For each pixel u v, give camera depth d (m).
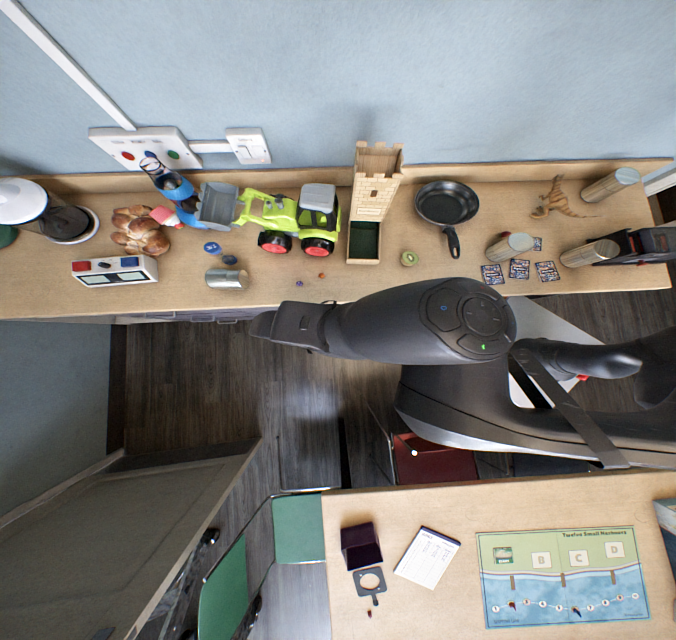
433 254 0.671
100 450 1.283
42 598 0.602
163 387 1.460
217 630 0.684
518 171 0.663
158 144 0.501
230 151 0.545
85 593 0.602
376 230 0.669
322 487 1.005
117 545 0.738
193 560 1.183
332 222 0.519
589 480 0.743
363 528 0.692
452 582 0.696
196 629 1.282
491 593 0.692
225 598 0.726
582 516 0.728
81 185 0.633
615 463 0.133
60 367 1.130
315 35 0.350
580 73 0.422
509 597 0.692
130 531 0.790
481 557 0.704
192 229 0.663
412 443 0.815
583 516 0.728
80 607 0.562
